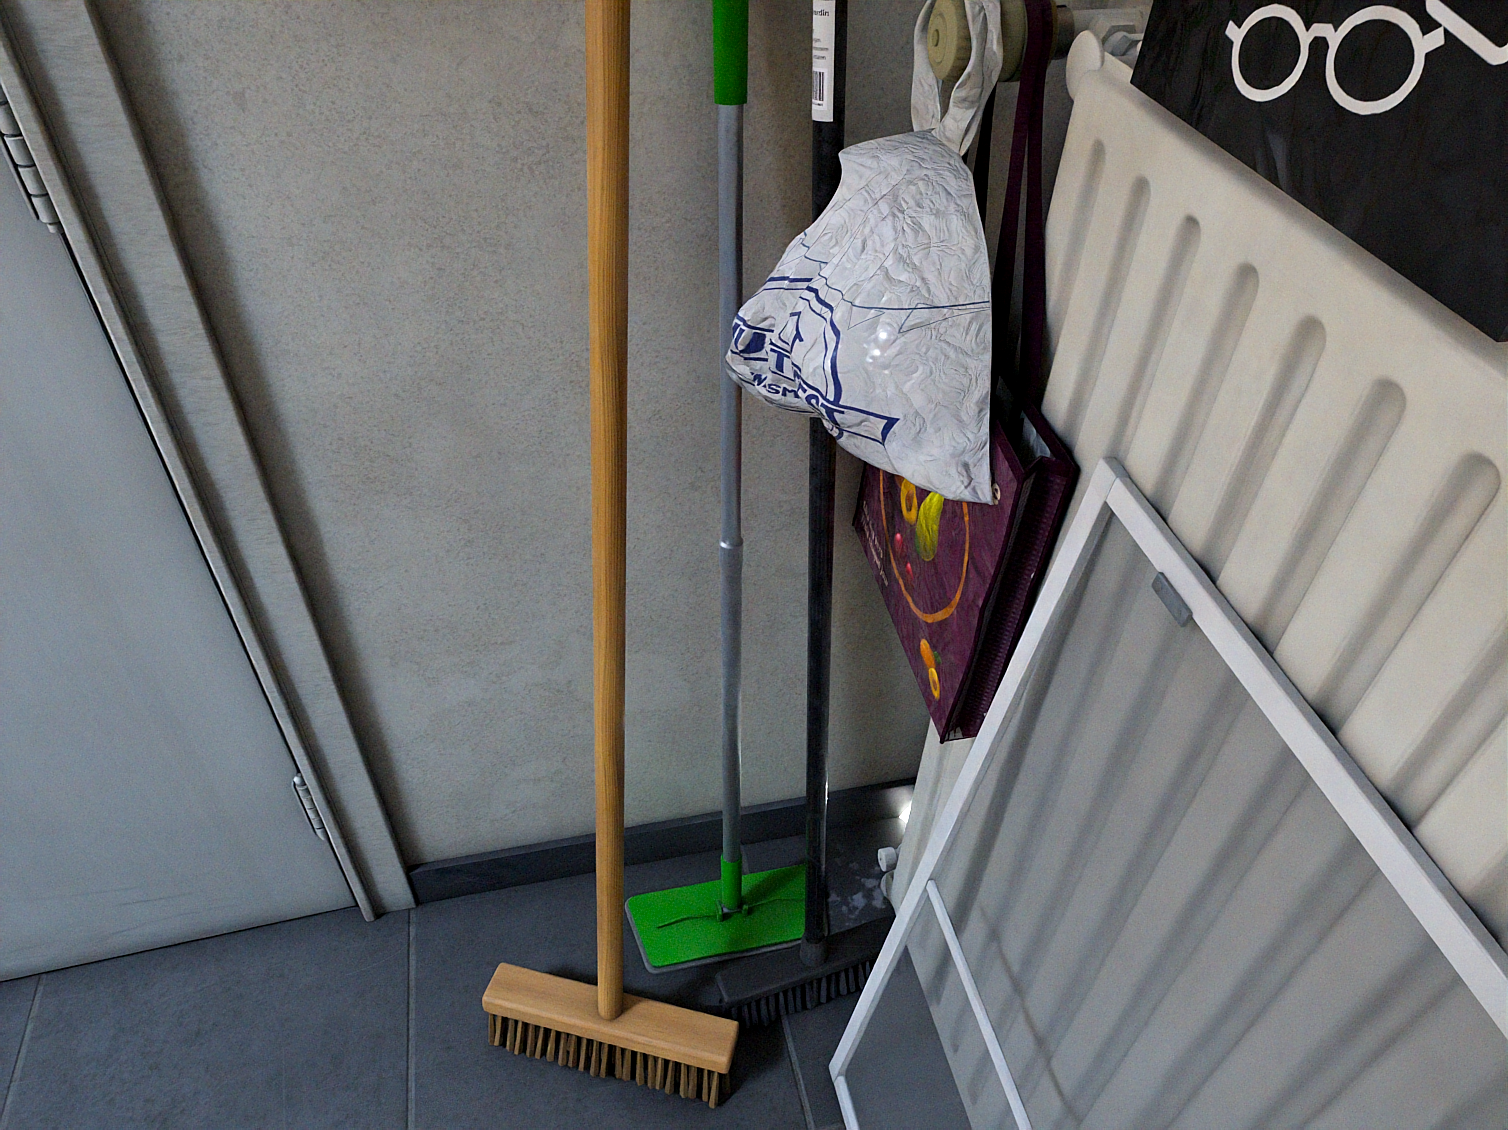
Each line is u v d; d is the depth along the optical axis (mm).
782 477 1057
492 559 1045
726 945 1358
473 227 816
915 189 701
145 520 925
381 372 881
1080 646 715
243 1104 1213
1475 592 422
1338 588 496
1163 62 565
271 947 1353
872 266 709
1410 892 461
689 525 1073
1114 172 633
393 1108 1215
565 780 1312
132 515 919
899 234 700
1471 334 415
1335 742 507
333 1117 1206
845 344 720
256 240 786
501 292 857
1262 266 518
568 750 1273
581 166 803
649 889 1430
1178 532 616
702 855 1471
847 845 1489
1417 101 413
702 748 1330
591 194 710
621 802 1026
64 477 878
